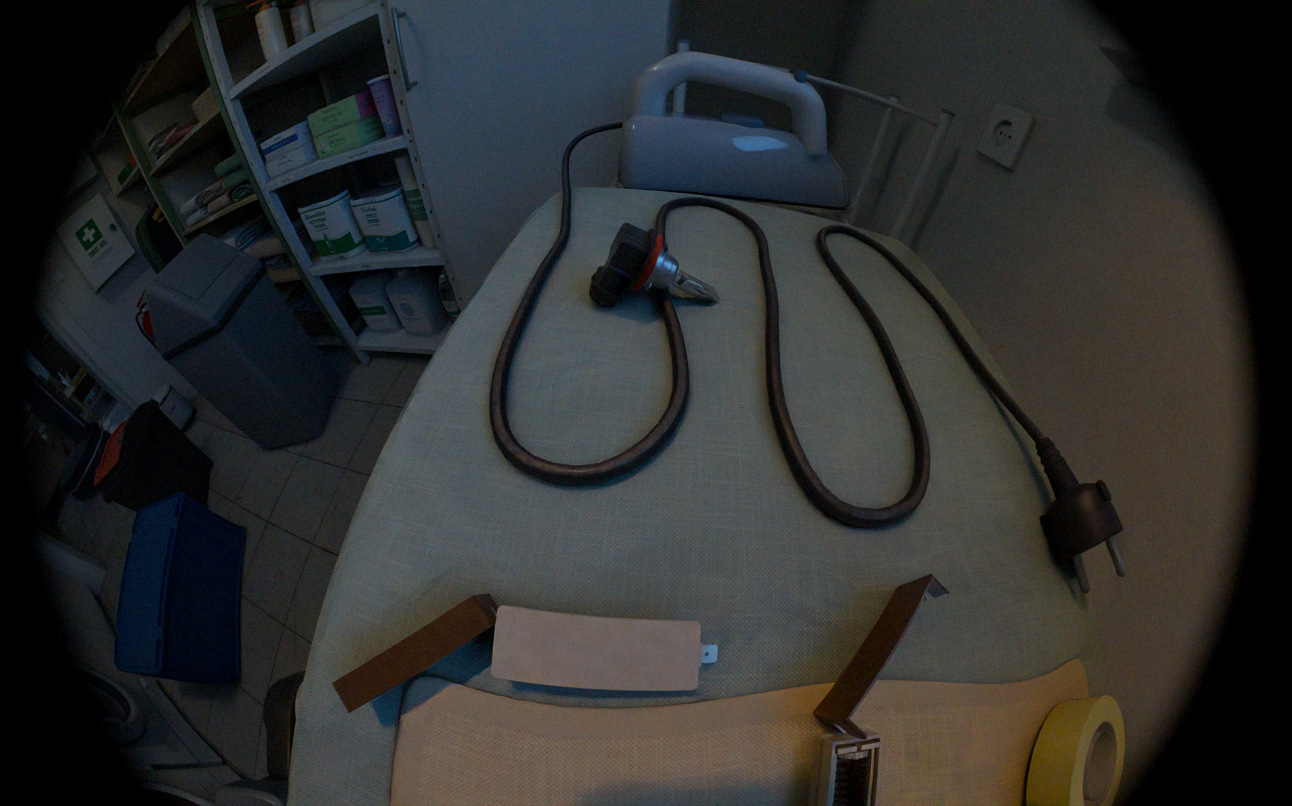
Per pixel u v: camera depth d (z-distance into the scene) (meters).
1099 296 0.151
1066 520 0.084
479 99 0.503
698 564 0.098
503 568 0.094
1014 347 0.270
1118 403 0.139
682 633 0.077
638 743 0.067
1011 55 0.151
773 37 0.610
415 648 0.064
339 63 0.610
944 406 0.139
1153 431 0.102
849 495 0.112
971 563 0.094
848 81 0.579
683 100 0.400
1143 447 0.111
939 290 0.211
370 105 0.552
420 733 0.062
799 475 0.112
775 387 0.131
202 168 0.632
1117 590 0.111
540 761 0.063
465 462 0.114
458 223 0.753
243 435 1.053
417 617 0.083
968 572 0.092
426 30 0.363
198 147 0.550
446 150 0.593
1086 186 0.135
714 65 0.214
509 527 0.102
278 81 0.447
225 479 0.918
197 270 0.517
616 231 0.214
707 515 0.107
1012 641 0.074
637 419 0.127
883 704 0.069
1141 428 0.114
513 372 0.138
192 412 1.070
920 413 0.127
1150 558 0.087
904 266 0.212
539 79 0.477
